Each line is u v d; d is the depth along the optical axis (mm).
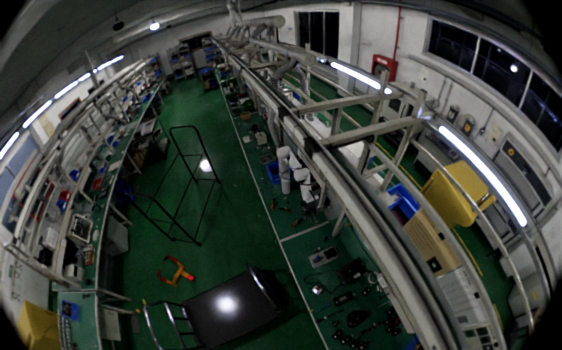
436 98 2451
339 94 5145
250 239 2510
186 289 2012
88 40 1629
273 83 1653
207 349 1285
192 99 6230
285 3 5919
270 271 2178
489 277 1288
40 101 1940
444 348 176
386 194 1294
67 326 689
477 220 1801
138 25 3542
